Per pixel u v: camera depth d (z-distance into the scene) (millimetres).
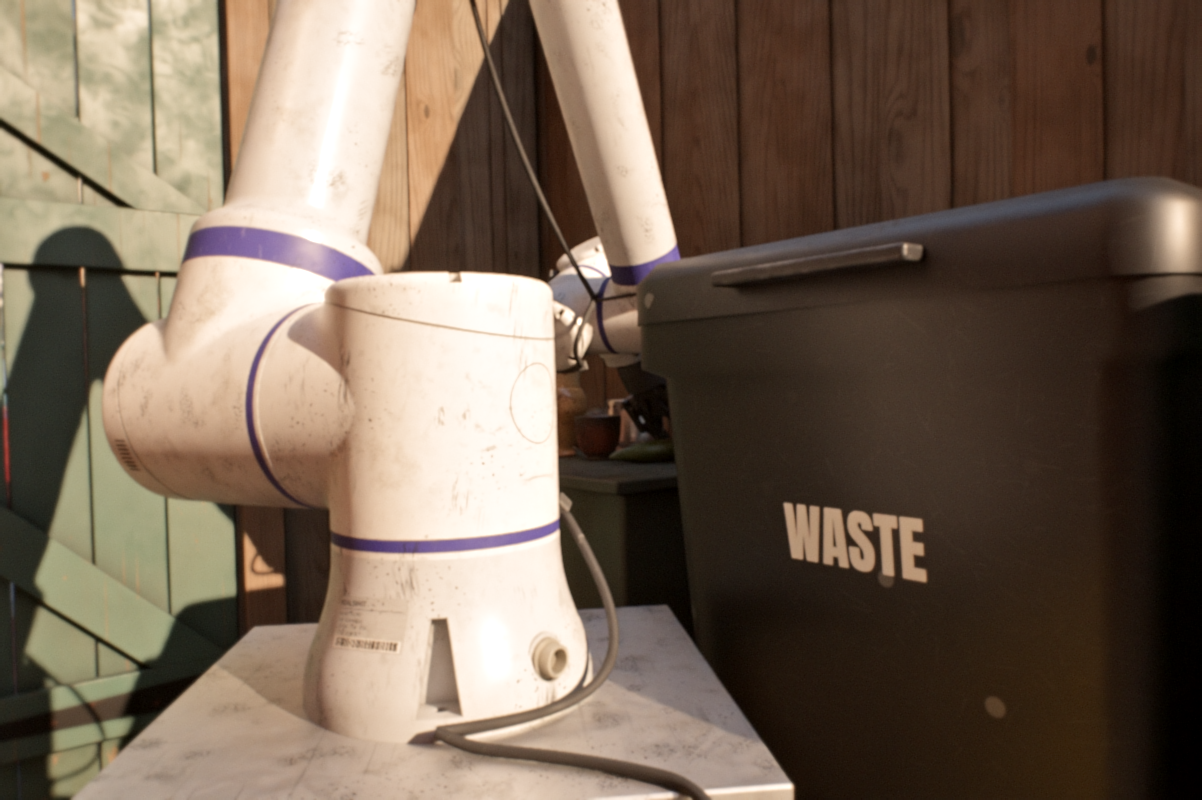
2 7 1342
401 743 516
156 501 1474
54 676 1382
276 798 450
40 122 1354
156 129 1475
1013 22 1134
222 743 522
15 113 1333
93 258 1398
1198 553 549
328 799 448
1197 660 557
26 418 1360
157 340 665
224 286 643
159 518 1477
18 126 1336
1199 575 552
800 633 728
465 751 495
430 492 534
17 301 1353
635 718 545
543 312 584
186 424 622
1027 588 570
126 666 1445
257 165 694
